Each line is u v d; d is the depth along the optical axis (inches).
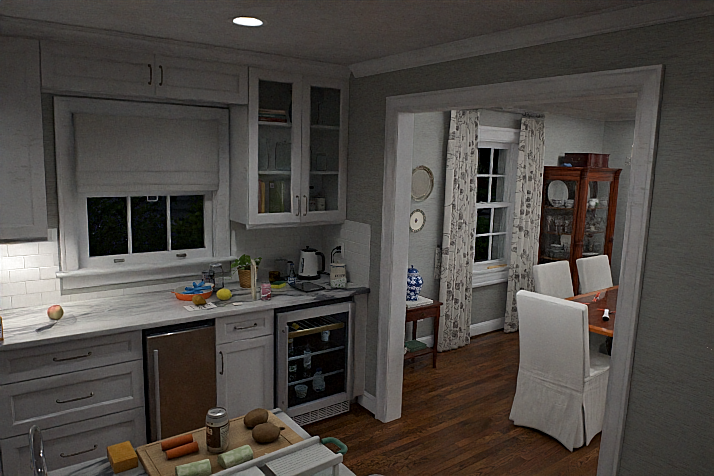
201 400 116.15
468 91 108.09
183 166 129.52
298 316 128.59
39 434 37.83
